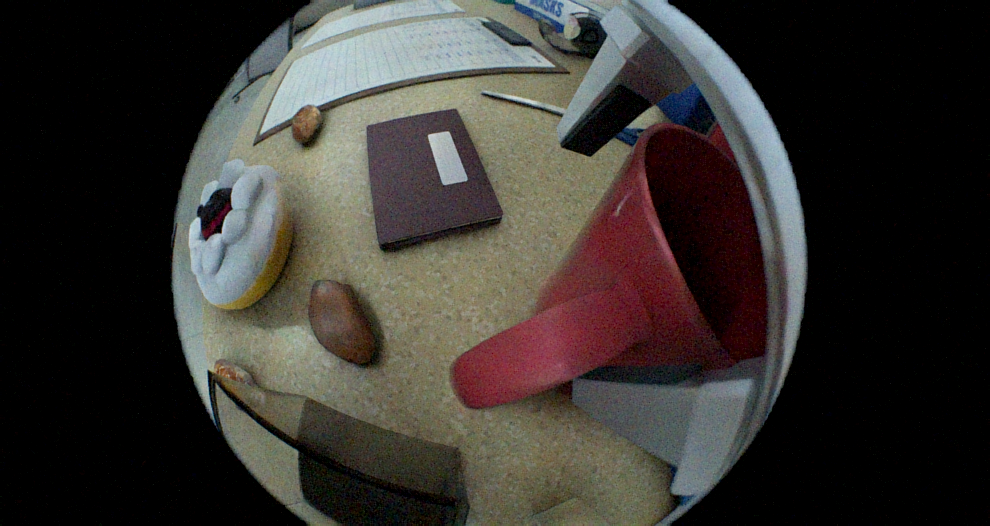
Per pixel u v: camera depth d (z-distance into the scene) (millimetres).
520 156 185
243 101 1396
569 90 236
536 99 219
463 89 215
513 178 175
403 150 166
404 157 163
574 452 113
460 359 66
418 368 124
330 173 164
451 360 128
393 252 146
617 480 105
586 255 80
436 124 179
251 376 104
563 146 76
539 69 244
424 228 144
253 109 200
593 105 61
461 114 198
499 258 152
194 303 702
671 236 119
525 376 52
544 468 109
